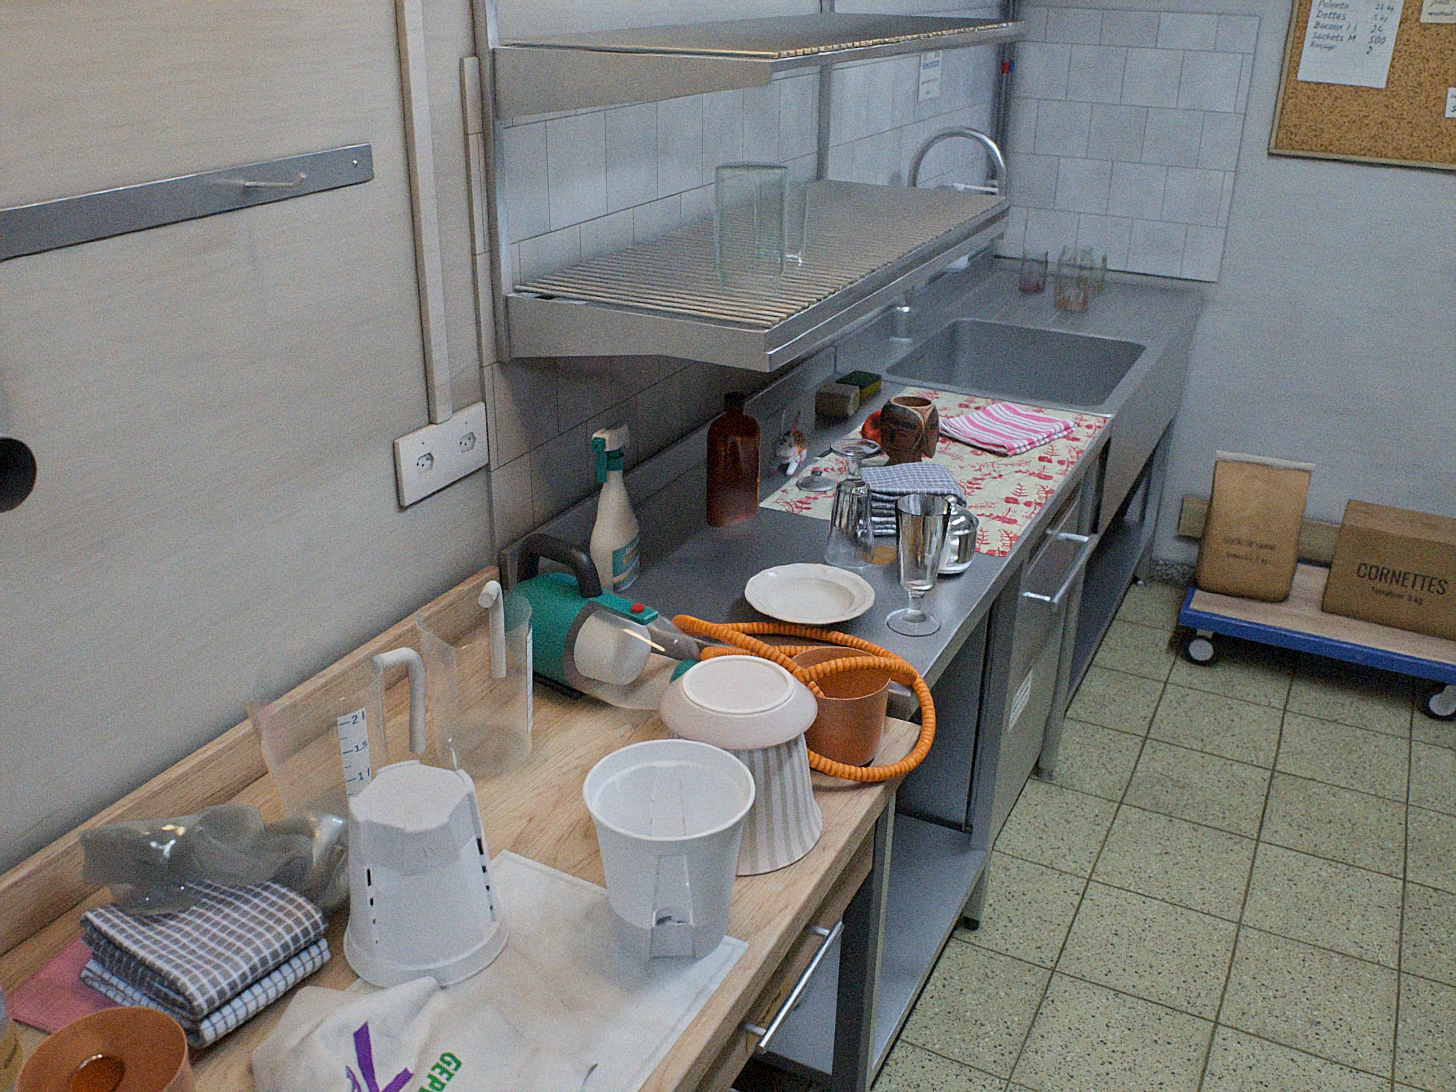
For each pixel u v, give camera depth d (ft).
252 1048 3.617
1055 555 8.325
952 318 10.722
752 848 4.332
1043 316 10.916
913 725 5.201
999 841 9.149
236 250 4.316
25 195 3.591
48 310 3.733
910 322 10.003
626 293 5.566
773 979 4.456
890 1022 6.710
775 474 7.478
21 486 3.262
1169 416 11.364
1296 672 11.362
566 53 5.041
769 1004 4.463
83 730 4.149
